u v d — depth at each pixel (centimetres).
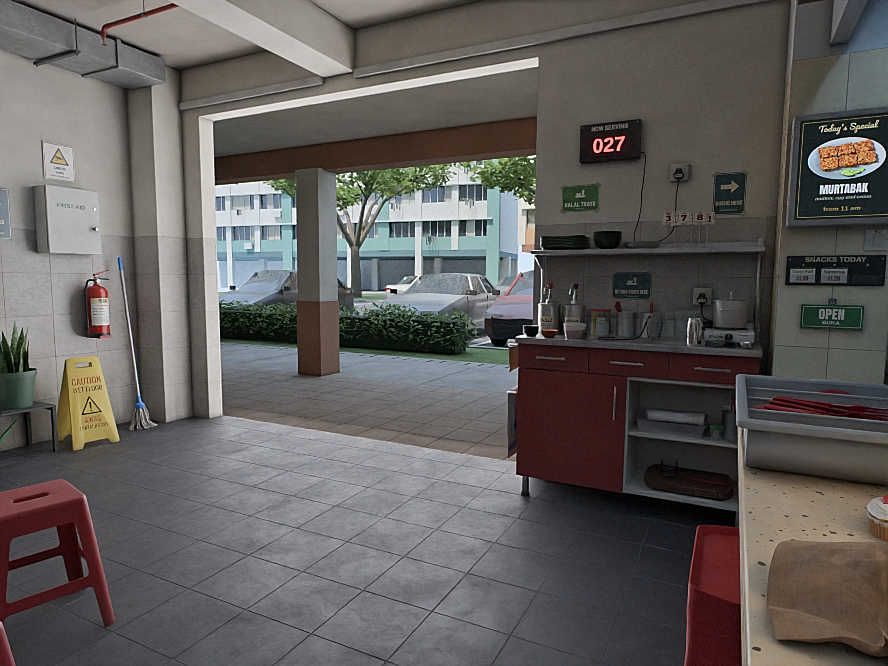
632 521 278.3
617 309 307.1
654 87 298.3
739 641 117.7
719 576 131.2
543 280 329.1
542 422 298.3
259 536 259.2
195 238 463.1
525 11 325.5
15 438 389.8
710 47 285.0
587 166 317.2
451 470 350.4
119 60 392.1
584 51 312.7
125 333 456.6
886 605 49.1
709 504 266.6
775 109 274.8
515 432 313.4
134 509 288.1
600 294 320.0
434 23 351.7
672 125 295.9
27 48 363.6
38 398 401.5
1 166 374.2
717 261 291.8
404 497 306.6
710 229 292.0
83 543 187.7
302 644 183.0
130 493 309.4
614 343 274.6
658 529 269.6
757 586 61.5
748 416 97.5
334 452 384.8
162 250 449.2
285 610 201.7
